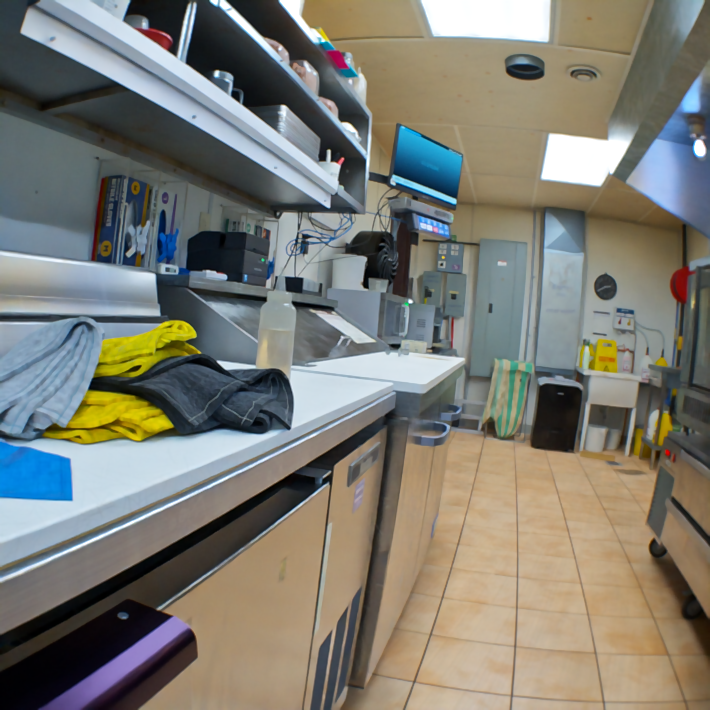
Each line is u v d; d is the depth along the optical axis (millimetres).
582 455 4621
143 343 523
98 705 261
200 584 441
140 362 500
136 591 405
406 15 2072
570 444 4707
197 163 1710
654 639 1505
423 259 5965
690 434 2216
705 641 1403
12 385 440
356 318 3062
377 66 2661
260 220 2304
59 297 910
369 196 3966
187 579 439
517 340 5494
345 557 915
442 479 2194
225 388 547
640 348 5116
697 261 2067
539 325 5307
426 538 1936
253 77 1495
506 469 4071
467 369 5780
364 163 2260
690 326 2151
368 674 1193
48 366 464
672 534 1879
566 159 3641
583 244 5090
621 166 2545
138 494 342
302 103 1689
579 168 3776
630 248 5104
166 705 396
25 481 316
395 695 1356
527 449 4832
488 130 3376
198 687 449
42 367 463
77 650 303
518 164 4001
